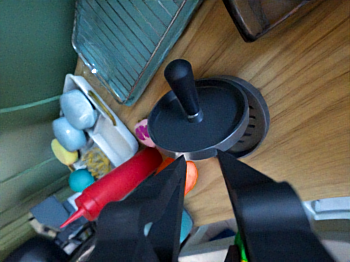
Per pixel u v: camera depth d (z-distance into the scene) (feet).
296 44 0.661
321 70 0.655
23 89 1.516
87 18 1.137
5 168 2.369
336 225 0.953
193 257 1.714
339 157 0.737
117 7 1.008
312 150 0.774
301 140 0.781
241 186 0.283
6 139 1.908
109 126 1.558
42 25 1.221
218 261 1.511
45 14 1.188
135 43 1.042
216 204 1.239
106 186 1.053
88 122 1.533
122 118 1.426
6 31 1.163
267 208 0.214
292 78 0.707
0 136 1.826
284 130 0.803
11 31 1.172
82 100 1.439
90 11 1.110
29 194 3.760
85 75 1.460
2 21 1.128
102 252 0.246
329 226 0.967
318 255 0.186
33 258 2.328
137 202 0.273
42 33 1.256
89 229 11.461
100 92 1.443
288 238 0.201
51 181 3.988
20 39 1.220
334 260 0.184
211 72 0.877
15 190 3.150
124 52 1.117
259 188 0.234
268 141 0.863
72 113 1.459
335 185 0.788
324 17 0.612
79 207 0.997
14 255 2.330
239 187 0.281
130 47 1.075
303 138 0.774
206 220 1.372
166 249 0.340
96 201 0.990
